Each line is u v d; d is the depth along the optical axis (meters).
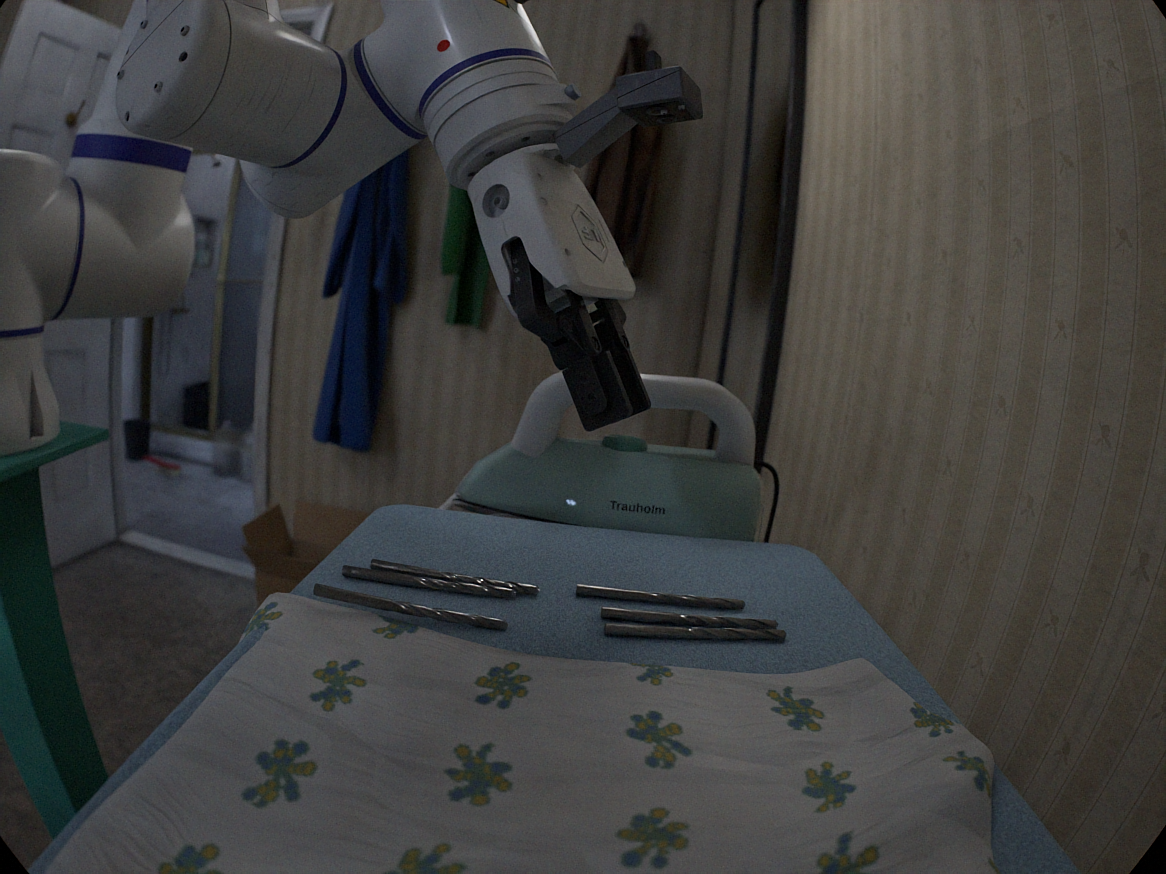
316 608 0.318
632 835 0.178
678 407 0.572
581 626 0.350
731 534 0.540
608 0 1.702
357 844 0.162
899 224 0.631
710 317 1.780
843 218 0.809
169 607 1.703
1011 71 0.381
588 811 0.195
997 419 0.428
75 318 0.514
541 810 0.194
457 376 1.913
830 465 0.788
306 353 1.910
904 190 0.617
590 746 0.238
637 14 1.709
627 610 0.361
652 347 1.887
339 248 1.716
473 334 1.891
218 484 2.963
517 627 0.340
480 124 0.356
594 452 0.566
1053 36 0.310
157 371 3.389
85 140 0.454
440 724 0.240
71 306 0.482
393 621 0.322
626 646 0.331
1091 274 0.312
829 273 0.858
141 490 2.628
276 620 0.297
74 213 0.441
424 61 0.365
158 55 0.249
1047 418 0.361
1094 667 0.263
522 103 0.357
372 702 0.247
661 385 0.563
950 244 0.517
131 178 0.491
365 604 0.321
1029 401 0.385
